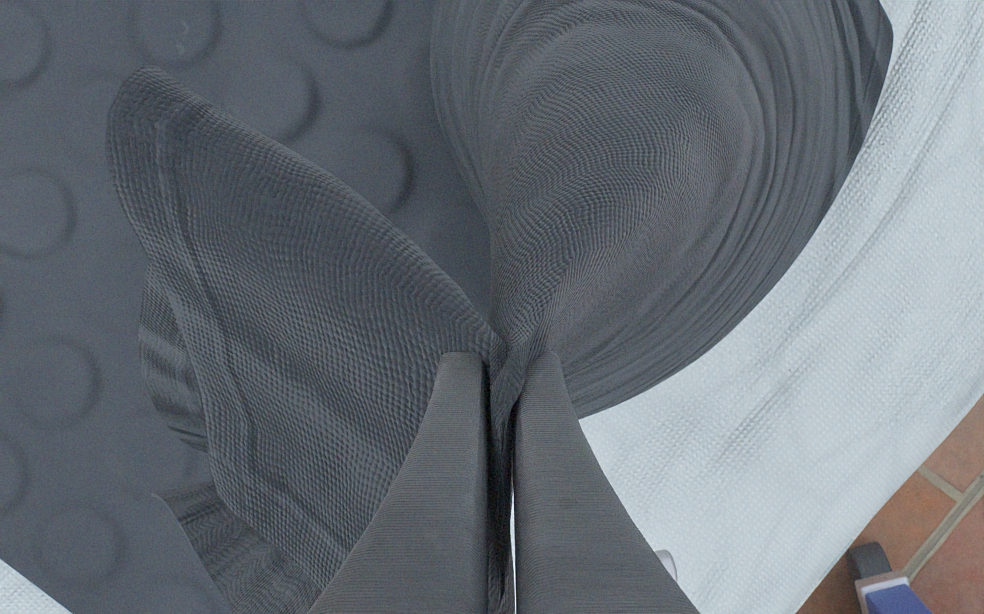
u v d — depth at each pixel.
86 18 0.411
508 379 0.129
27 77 0.413
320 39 0.411
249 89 0.413
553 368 0.134
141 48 0.412
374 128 0.413
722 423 0.418
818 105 0.302
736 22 0.237
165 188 0.160
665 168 0.175
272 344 0.163
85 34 0.412
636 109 0.185
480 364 0.135
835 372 0.415
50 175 0.415
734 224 0.229
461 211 0.415
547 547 0.106
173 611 0.426
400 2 0.410
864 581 1.283
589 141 0.175
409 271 0.145
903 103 0.415
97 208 0.416
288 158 0.156
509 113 0.205
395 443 0.154
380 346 0.149
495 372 0.131
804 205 0.328
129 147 0.161
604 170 0.166
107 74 0.413
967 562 1.359
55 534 0.424
